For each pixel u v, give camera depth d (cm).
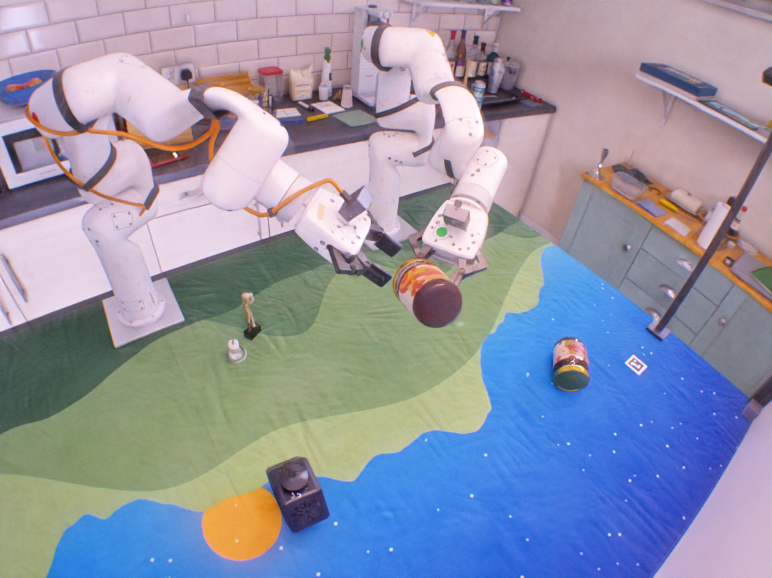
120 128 180.3
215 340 101.2
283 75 213.1
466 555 70.4
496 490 79.8
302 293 115.4
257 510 73.5
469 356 104.2
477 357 104.2
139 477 74.9
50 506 67.4
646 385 100.9
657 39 180.1
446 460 84.0
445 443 86.8
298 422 87.7
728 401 97.9
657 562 68.7
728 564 45.4
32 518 65.1
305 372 97.0
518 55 257.0
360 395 93.8
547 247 140.5
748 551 43.6
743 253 166.0
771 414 81.4
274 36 197.4
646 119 201.5
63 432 78.9
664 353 109.3
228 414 87.3
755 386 154.2
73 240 147.9
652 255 184.9
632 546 71.4
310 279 119.6
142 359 94.9
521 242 141.2
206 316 106.5
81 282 159.7
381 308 113.7
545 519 75.7
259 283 116.8
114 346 96.6
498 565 69.2
